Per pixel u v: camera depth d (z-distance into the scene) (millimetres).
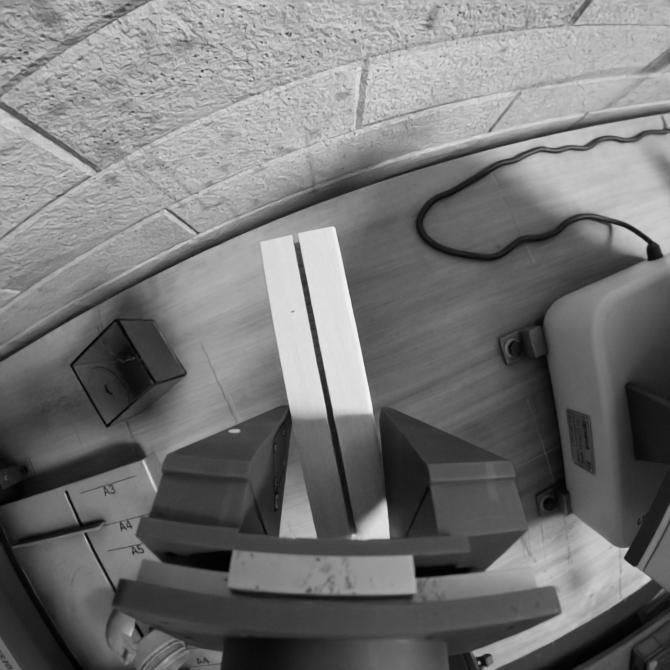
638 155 359
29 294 363
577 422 317
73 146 193
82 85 151
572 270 372
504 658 403
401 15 188
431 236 373
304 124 294
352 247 375
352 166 425
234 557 68
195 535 71
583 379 295
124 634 280
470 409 383
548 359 352
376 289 377
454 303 376
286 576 65
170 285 380
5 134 149
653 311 259
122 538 334
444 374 381
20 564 342
